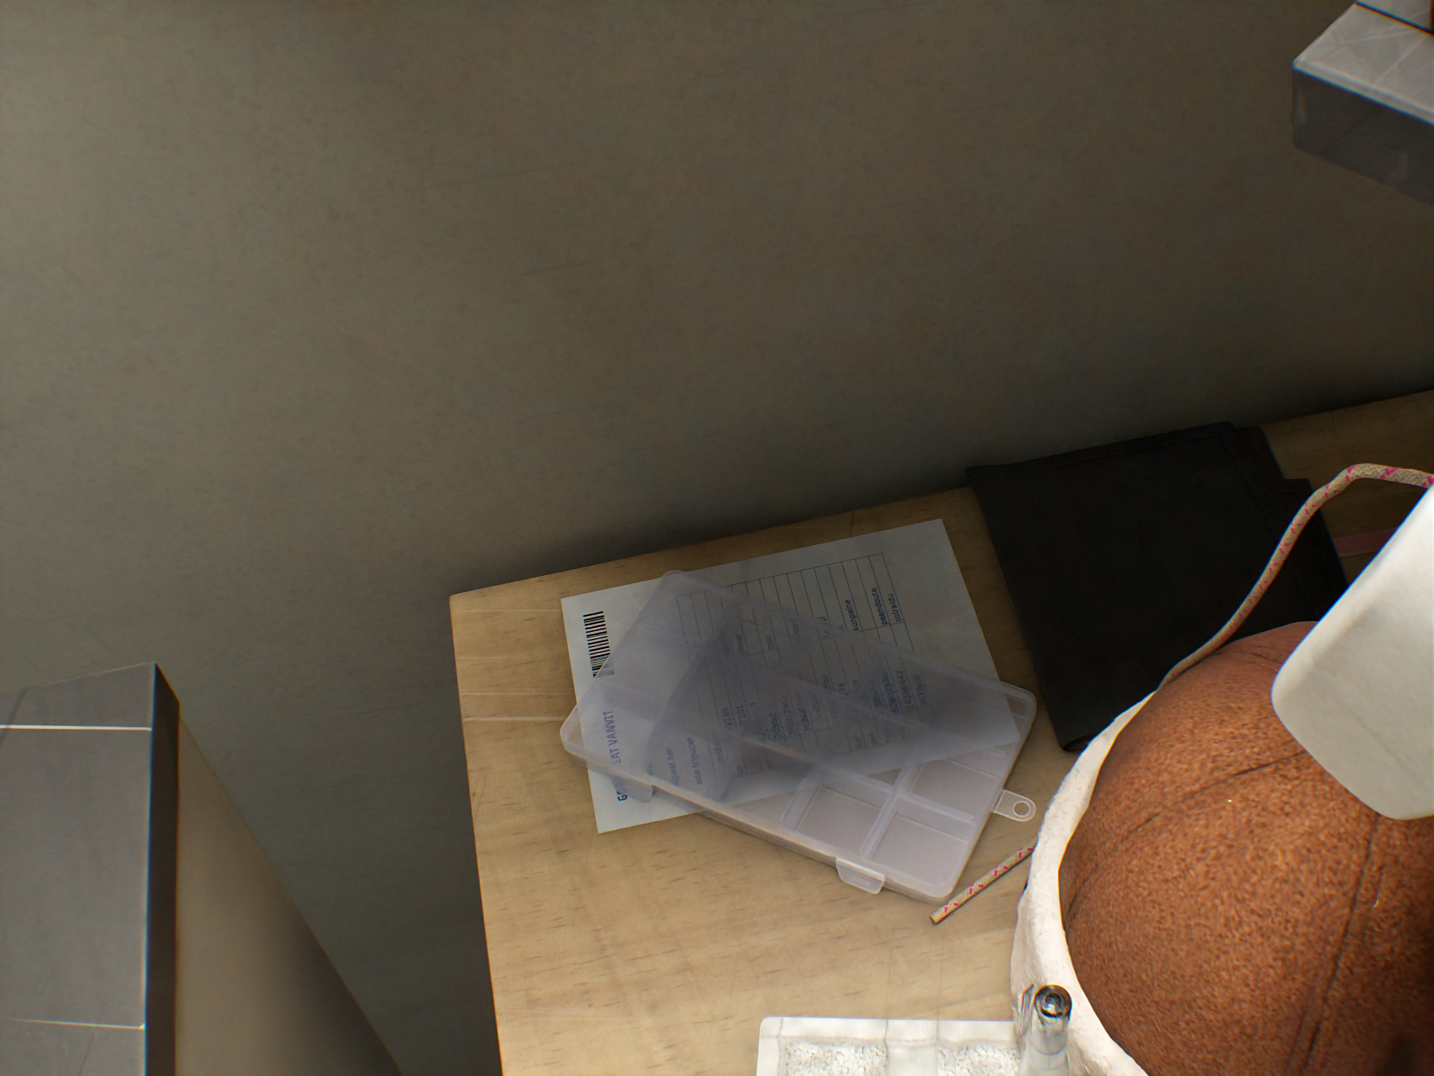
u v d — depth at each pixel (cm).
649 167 63.5
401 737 86.8
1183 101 65.9
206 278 63.1
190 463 69.9
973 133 65.2
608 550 79.2
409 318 66.6
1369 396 81.6
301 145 59.7
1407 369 80.7
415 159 61.2
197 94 57.2
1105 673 70.2
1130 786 52.0
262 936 60.5
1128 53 63.7
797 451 76.7
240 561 74.9
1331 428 78.6
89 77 55.8
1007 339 74.0
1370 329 78.0
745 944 64.2
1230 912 47.3
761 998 62.7
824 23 60.2
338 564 76.3
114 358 65.0
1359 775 30.6
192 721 82.6
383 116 59.5
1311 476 76.8
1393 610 27.2
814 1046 60.7
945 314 72.2
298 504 73.0
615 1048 61.8
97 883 48.5
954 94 63.7
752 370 72.4
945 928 63.8
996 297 72.0
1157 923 48.9
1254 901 47.0
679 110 61.9
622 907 65.7
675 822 68.0
